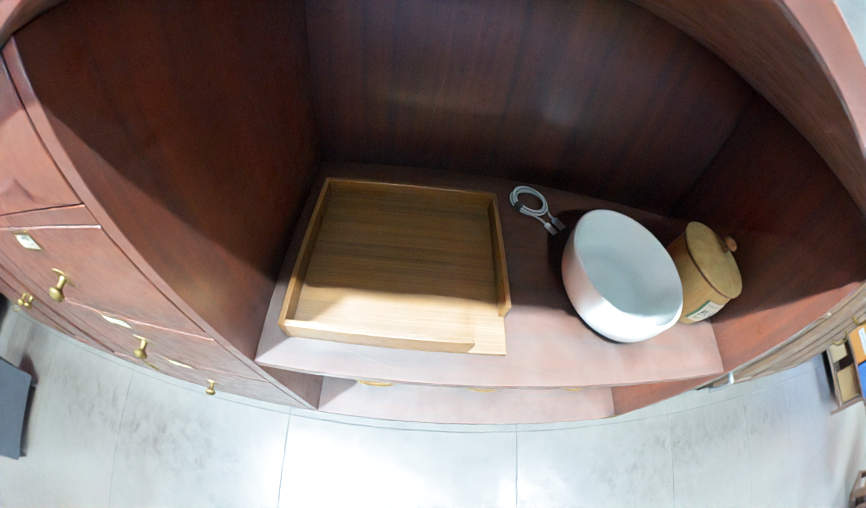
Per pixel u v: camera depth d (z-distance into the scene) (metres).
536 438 0.721
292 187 0.403
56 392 0.547
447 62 0.363
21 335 0.589
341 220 0.443
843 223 0.119
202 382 0.574
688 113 0.342
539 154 0.484
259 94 0.257
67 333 0.547
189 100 0.159
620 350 0.373
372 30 0.325
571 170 0.502
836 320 0.259
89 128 0.082
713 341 0.391
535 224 0.484
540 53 0.332
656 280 0.396
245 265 0.297
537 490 0.644
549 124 0.430
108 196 0.109
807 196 0.186
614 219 0.413
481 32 0.319
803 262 0.205
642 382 0.351
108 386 0.630
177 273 0.186
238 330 0.290
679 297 0.335
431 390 0.693
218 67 0.178
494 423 0.659
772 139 0.238
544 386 0.342
